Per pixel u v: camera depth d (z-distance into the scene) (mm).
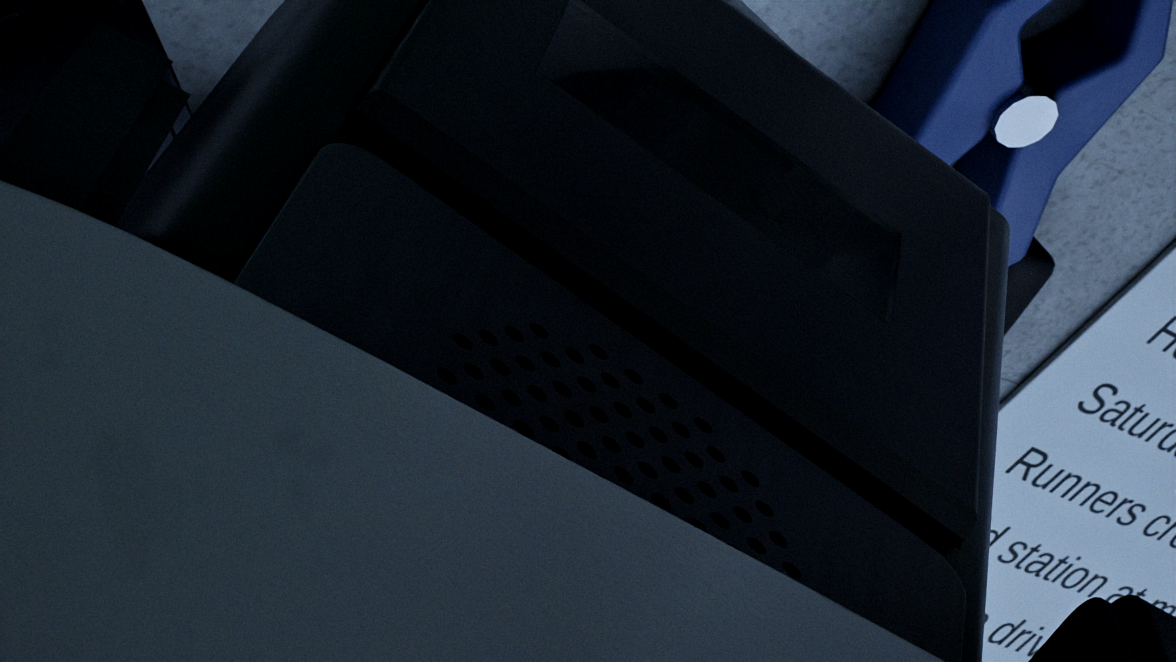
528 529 104
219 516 91
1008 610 734
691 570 109
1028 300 628
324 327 171
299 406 103
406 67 202
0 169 142
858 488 202
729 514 185
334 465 99
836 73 589
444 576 96
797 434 203
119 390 96
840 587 187
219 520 91
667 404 193
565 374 186
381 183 189
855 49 586
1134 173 642
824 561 189
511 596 97
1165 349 685
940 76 578
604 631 99
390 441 104
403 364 174
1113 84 592
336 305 174
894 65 593
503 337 184
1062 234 647
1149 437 706
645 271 201
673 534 112
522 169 201
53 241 104
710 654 102
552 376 184
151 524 88
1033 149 597
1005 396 679
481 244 192
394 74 200
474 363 179
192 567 87
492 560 99
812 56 583
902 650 114
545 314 190
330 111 195
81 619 80
